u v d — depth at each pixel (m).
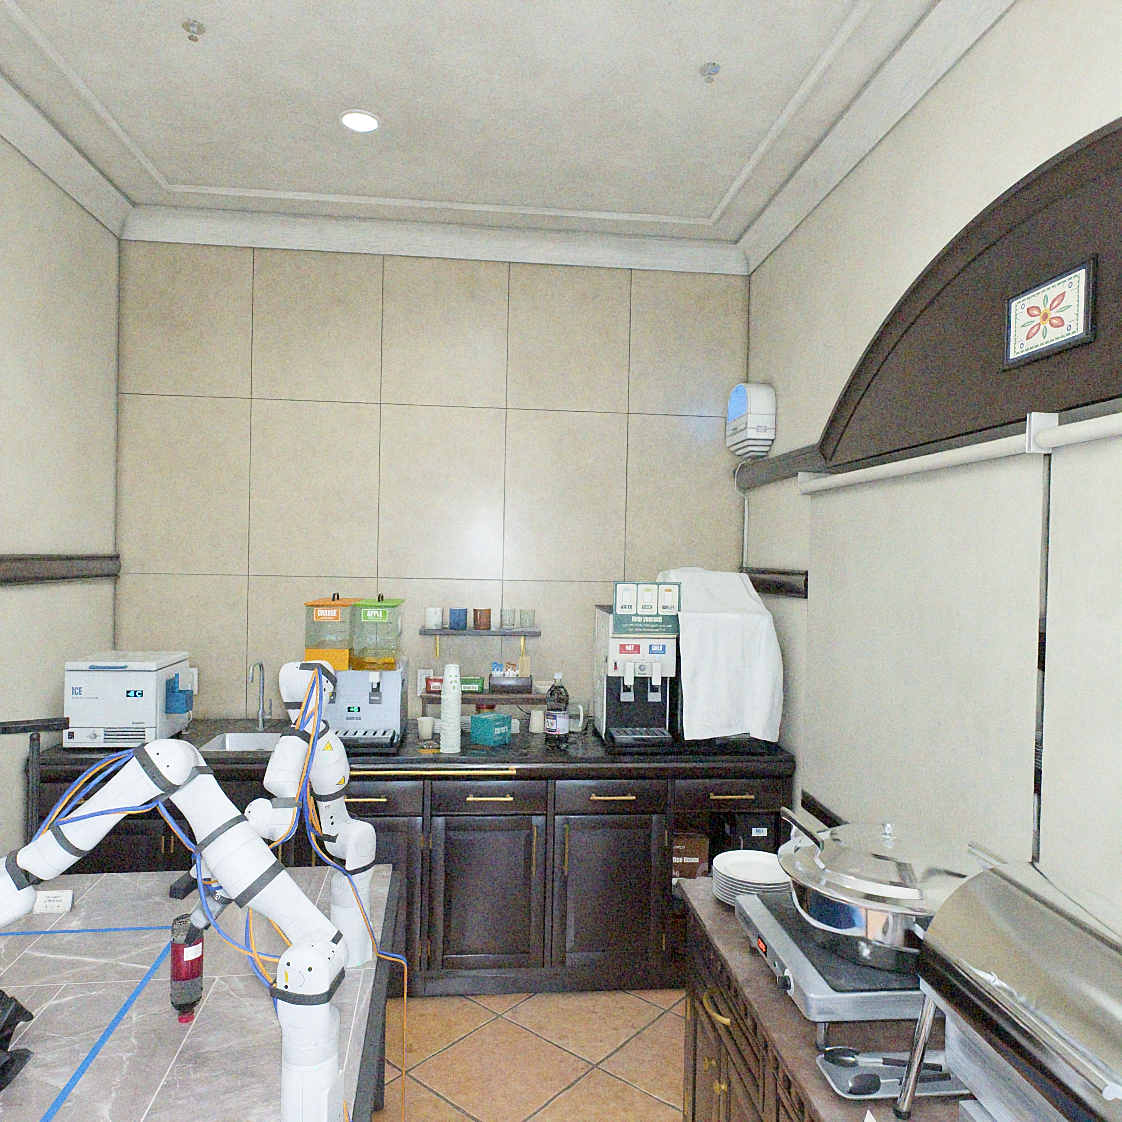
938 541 2.208
